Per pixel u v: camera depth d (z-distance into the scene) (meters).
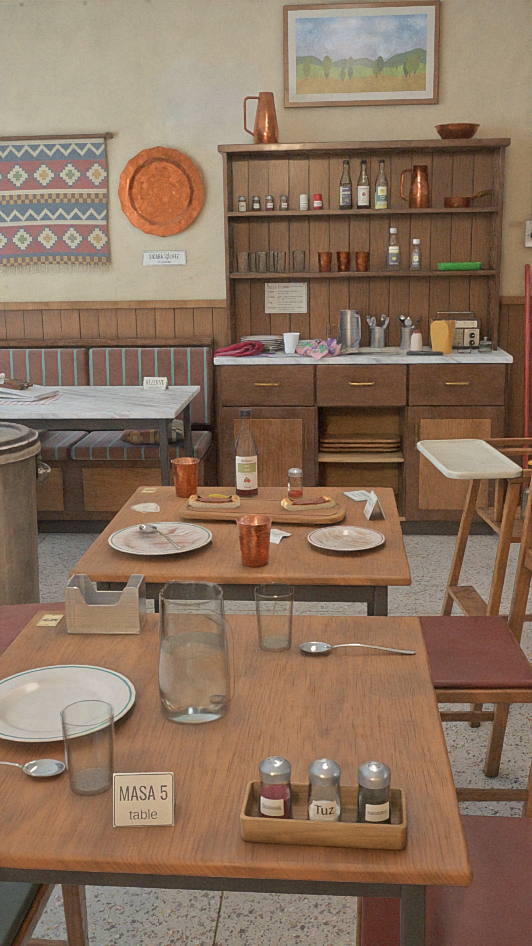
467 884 0.993
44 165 4.686
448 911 1.350
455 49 4.418
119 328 4.866
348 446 4.584
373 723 1.297
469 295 4.659
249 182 4.615
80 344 4.837
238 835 1.056
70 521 4.679
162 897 2.064
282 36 4.466
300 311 4.743
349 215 4.614
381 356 4.350
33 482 3.384
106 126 4.630
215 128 4.591
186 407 4.346
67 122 4.641
